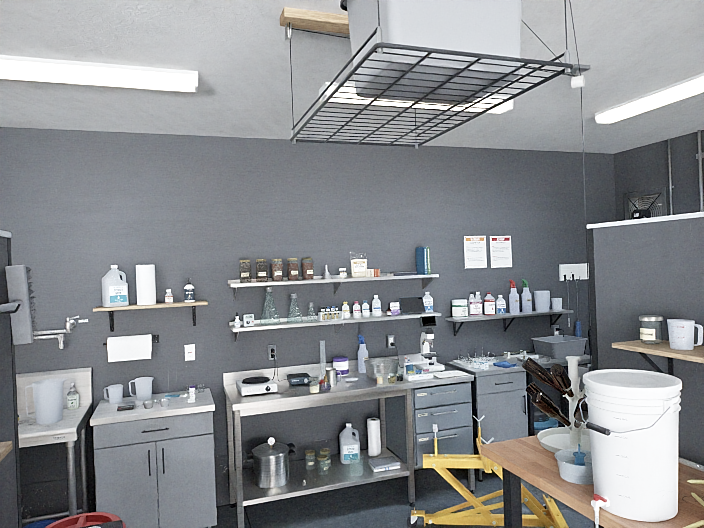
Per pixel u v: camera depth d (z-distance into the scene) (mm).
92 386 3687
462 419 3964
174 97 3059
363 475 3797
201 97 3077
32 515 3555
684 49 2623
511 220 4853
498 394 4239
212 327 3961
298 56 2529
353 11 1550
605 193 5222
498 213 4807
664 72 2947
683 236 2232
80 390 3618
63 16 2052
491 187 4785
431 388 3880
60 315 3626
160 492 3350
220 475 3965
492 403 4220
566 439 2535
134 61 2515
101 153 3721
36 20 2076
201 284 3937
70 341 3645
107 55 2434
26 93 2899
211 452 3456
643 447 1730
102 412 3366
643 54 2668
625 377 1906
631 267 2491
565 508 3727
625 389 1734
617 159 5221
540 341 4677
